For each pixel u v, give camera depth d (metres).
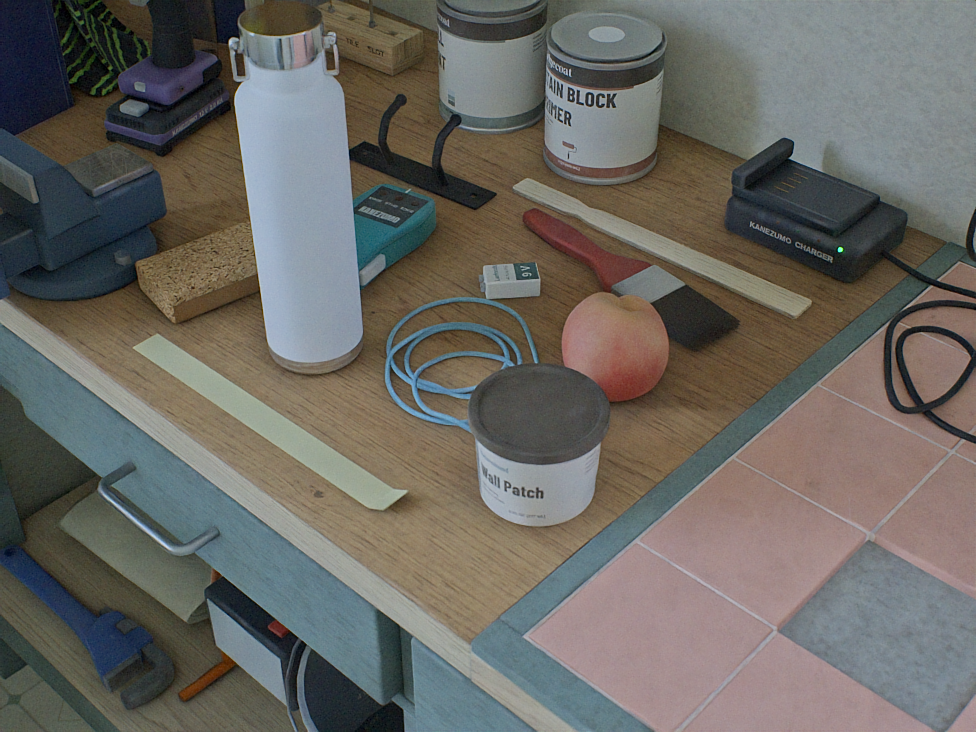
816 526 0.896
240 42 0.880
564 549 0.880
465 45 1.260
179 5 1.259
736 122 1.261
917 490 0.923
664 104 1.312
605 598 0.847
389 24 1.428
